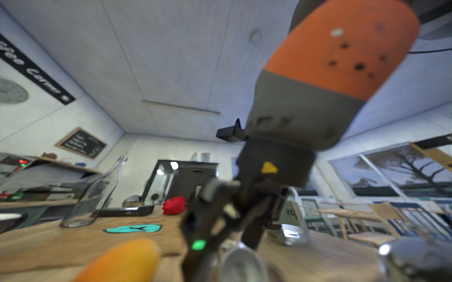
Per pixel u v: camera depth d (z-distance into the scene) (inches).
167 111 91.16
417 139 91.00
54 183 65.38
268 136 4.36
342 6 3.48
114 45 50.68
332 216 92.15
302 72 3.68
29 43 47.75
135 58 55.53
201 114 90.43
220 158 129.46
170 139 130.16
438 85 69.19
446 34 8.15
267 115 4.04
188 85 69.32
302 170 3.61
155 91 73.39
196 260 3.07
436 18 7.62
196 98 78.74
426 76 63.91
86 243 6.49
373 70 3.31
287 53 4.22
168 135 128.53
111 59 55.95
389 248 3.51
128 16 42.39
